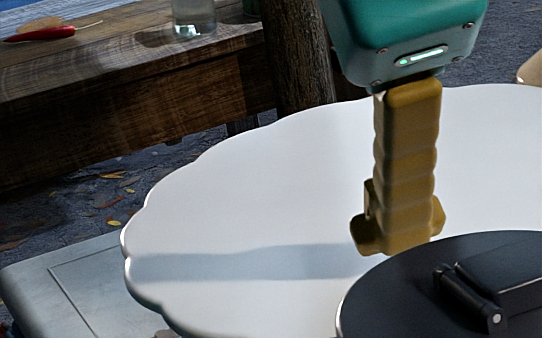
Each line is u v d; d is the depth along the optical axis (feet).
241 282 2.077
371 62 1.543
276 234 2.205
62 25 6.849
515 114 2.494
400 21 1.499
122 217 10.601
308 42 6.043
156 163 11.449
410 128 1.696
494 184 2.246
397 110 1.654
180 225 2.291
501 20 13.359
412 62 1.573
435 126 1.713
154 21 6.667
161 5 6.896
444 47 1.561
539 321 1.399
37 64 6.337
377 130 1.735
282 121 2.640
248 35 6.290
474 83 11.976
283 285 2.048
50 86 6.026
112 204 10.838
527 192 2.201
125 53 6.282
